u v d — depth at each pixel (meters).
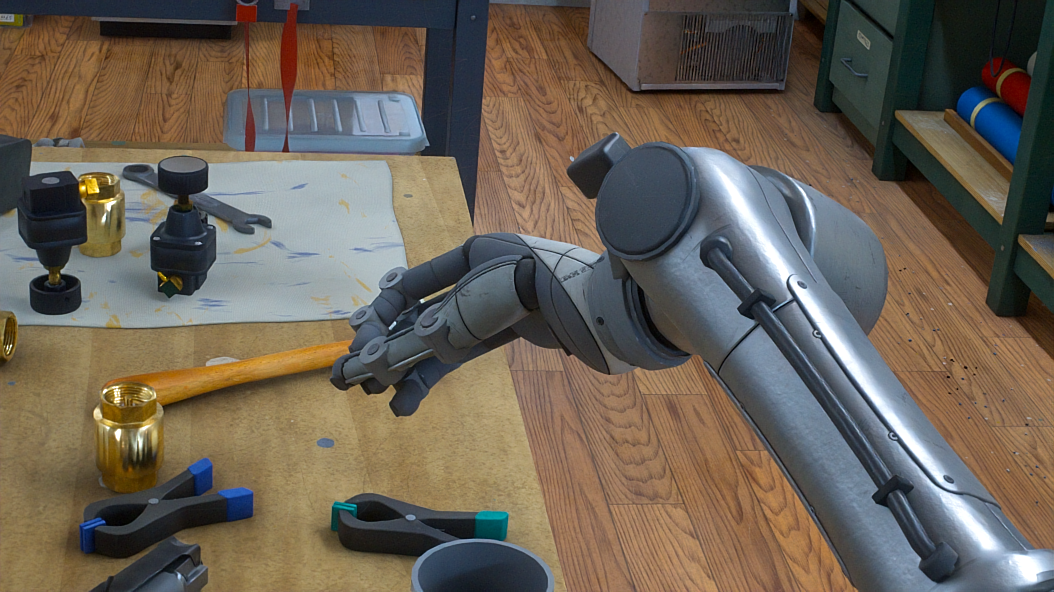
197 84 4.647
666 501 2.842
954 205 3.928
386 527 1.106
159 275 1.420
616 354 0.777
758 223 0.653
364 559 1.103
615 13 4.978
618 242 0.669
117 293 1.434
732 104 4.876
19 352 1.324
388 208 1.657
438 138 3.566
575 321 0.784
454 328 0.811
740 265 0.639
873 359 0.626
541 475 2.887
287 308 1.434
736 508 2.840
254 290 1.462
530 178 4.187
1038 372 3.417
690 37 5.029
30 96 4.449
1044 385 3.364
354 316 0.869
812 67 5.298
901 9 4.237
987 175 3.897
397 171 1.756
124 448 1.129
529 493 1.196
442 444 1.249
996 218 3.683
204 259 1.428
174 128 4.309
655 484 2.890
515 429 1.279
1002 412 3.241
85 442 1.207
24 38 4.914
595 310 0.770
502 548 0.963
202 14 2.851
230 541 1.109
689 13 4.805
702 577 2.642
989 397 3.295
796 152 4.537
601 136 4.520
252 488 1.171
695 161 0.669
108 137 4.211
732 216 0.652
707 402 3.180
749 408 0.625
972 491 0.578
